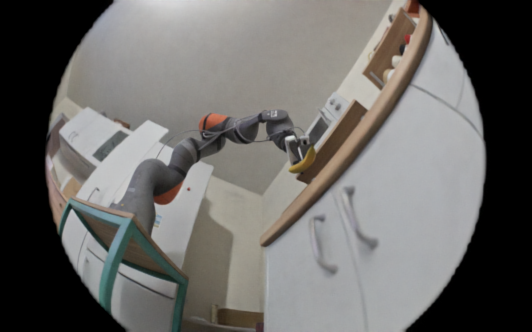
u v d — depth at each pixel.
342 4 1.184
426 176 0.182
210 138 0.952
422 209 0.170
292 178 1.957
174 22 1.298
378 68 0.986
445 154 0.155
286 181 2.067
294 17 1.337
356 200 0.309
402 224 0.194
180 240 0.925
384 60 0.943
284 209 1.818
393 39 0.829
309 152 0.563
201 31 1.402
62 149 1.007
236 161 2.285
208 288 1.261
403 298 0.119
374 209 0.259
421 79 0.220
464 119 0.117
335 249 0.298
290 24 1.384
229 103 1.867
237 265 1.601
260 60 1.610
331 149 0.871
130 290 0.504
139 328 0.327
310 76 1.691
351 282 0.222
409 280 0.132
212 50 1.533
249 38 1.477
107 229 0.378
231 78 1.713
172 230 0.945
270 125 0.799
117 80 1.581
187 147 0.823
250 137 0.875
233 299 1.277
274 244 0.520
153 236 0.840
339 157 0.380
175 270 0.469
